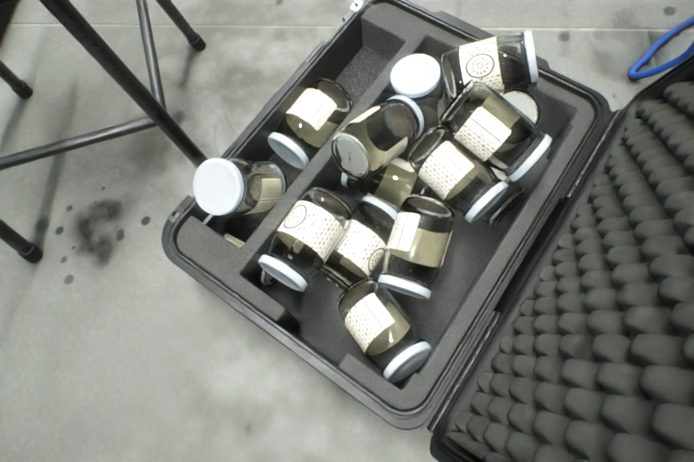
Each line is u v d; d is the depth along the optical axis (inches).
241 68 36.67
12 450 27.69
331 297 28.58
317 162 27.04
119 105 36.00
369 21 30.55
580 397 14.10
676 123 20.86
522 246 24.39
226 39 37.75
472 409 20.93
